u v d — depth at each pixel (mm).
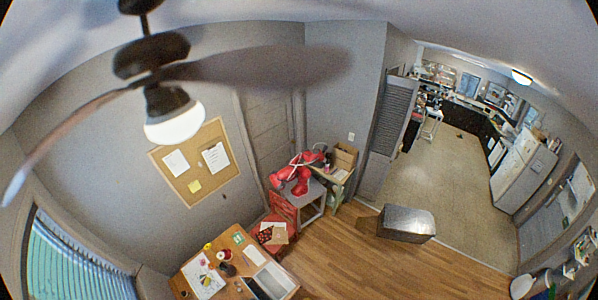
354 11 824
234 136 1451
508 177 1658
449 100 4260
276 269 1177
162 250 1151
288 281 1094
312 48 176
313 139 2370
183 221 1289
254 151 1875
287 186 1988
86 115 180
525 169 1247
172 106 367
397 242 1912
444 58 4056
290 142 2361
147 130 357
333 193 2471
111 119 611
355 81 1507
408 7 512
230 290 1014
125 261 764
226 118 1312
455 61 3820
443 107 4536
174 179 1099
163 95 345
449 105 4344
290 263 1826
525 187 1280
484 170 2747
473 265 1289
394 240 1945
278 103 1868
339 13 938
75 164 447
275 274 1141
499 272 975
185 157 1124
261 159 2034
